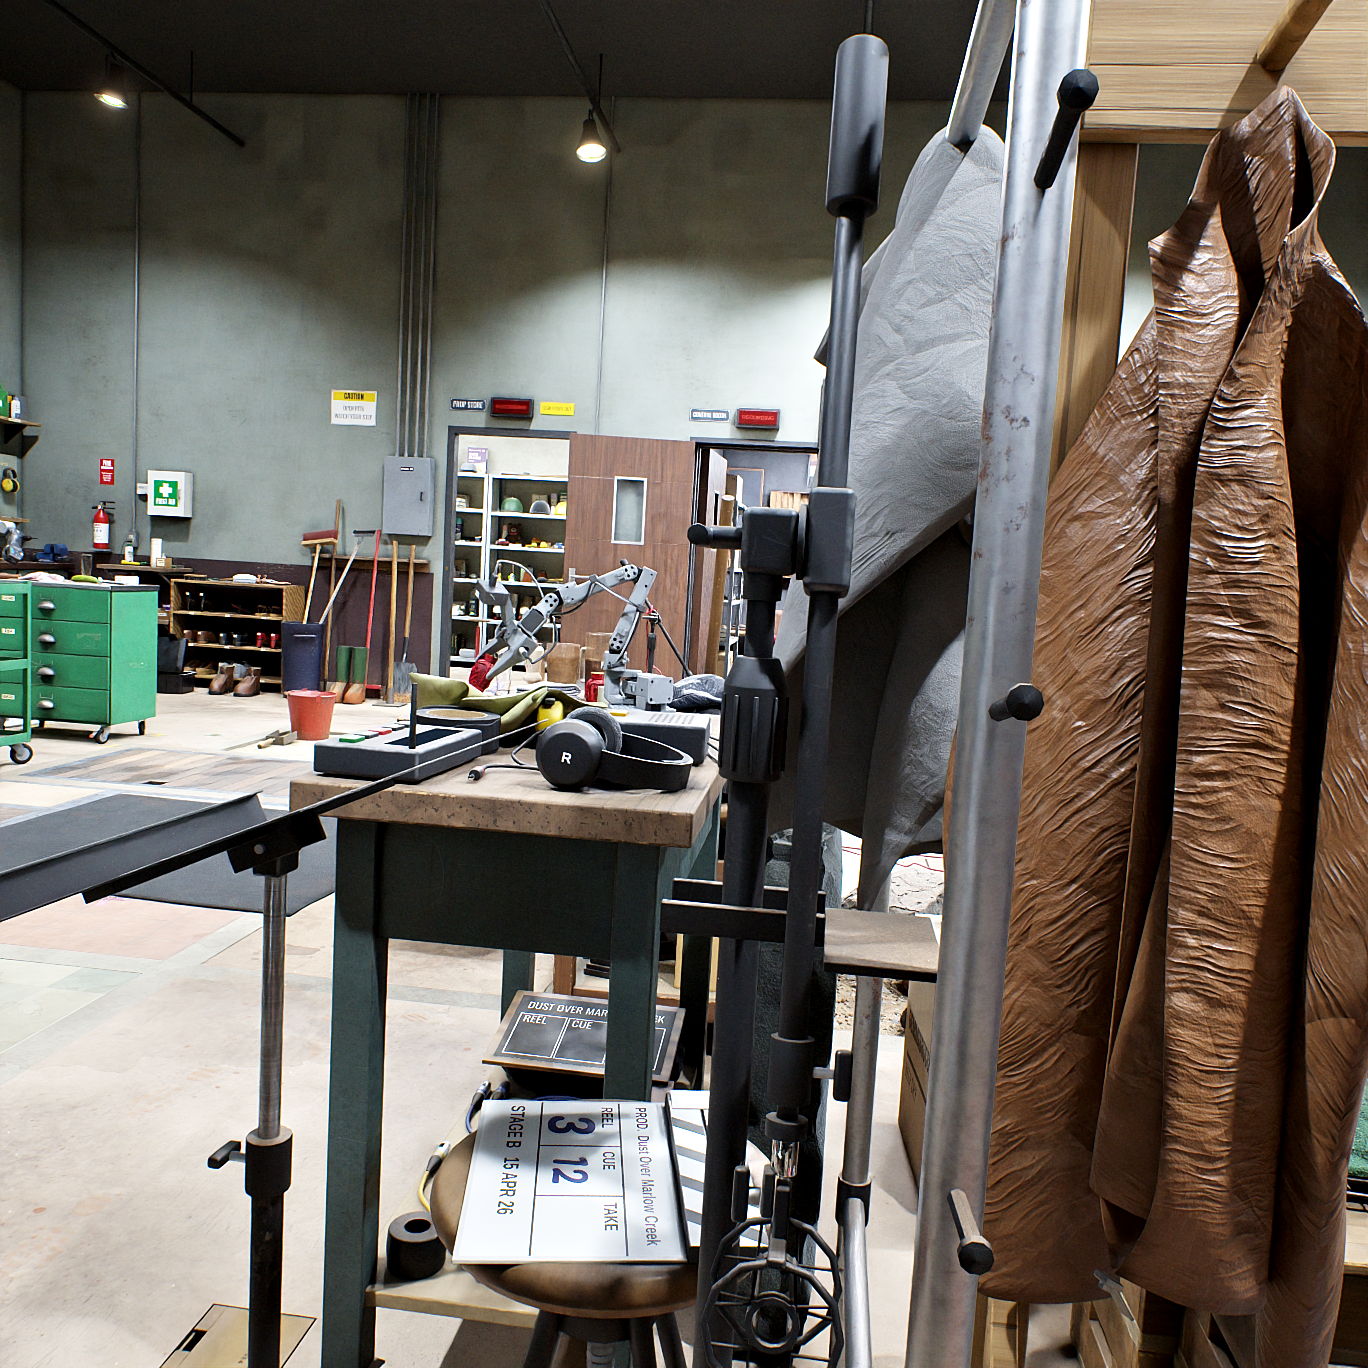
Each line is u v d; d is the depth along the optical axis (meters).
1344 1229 0.744
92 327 9.054
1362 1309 1.079
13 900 0.852
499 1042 1.950
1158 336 0.725
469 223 8.620
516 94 8.467
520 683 10.563
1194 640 0.701
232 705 8.011
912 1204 2.083
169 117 8.827
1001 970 0.583
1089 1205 0.795
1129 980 0.738
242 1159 0.951
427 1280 1.429
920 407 0.932
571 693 3.909
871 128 0.672
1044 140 0.539
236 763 5.897
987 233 0.955
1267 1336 0.764
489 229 8.606
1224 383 0.688
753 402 8.485
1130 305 8.107
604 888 1.320
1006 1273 0.815
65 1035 2.578
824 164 8.272
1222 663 0.696
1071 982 0.775
